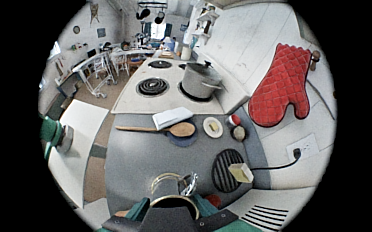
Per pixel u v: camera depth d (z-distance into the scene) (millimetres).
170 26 2811
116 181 106
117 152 157
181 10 1825
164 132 248
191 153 229
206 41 611
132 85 340
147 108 287
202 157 228
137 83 358
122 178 120
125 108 255
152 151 200
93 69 1401
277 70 99
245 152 274
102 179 392
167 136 228
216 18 365
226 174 202
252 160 230
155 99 325
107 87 1276
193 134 258
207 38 579
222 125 334
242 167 154
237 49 303
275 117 118
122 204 68
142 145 200
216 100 444
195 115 326
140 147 195
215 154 244
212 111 376
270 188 96
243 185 176
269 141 185
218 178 180
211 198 119
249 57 248
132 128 204
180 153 220
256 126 256
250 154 248
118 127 192
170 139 226
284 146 119
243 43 250
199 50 822
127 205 73
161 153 205
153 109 292
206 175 192
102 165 508
